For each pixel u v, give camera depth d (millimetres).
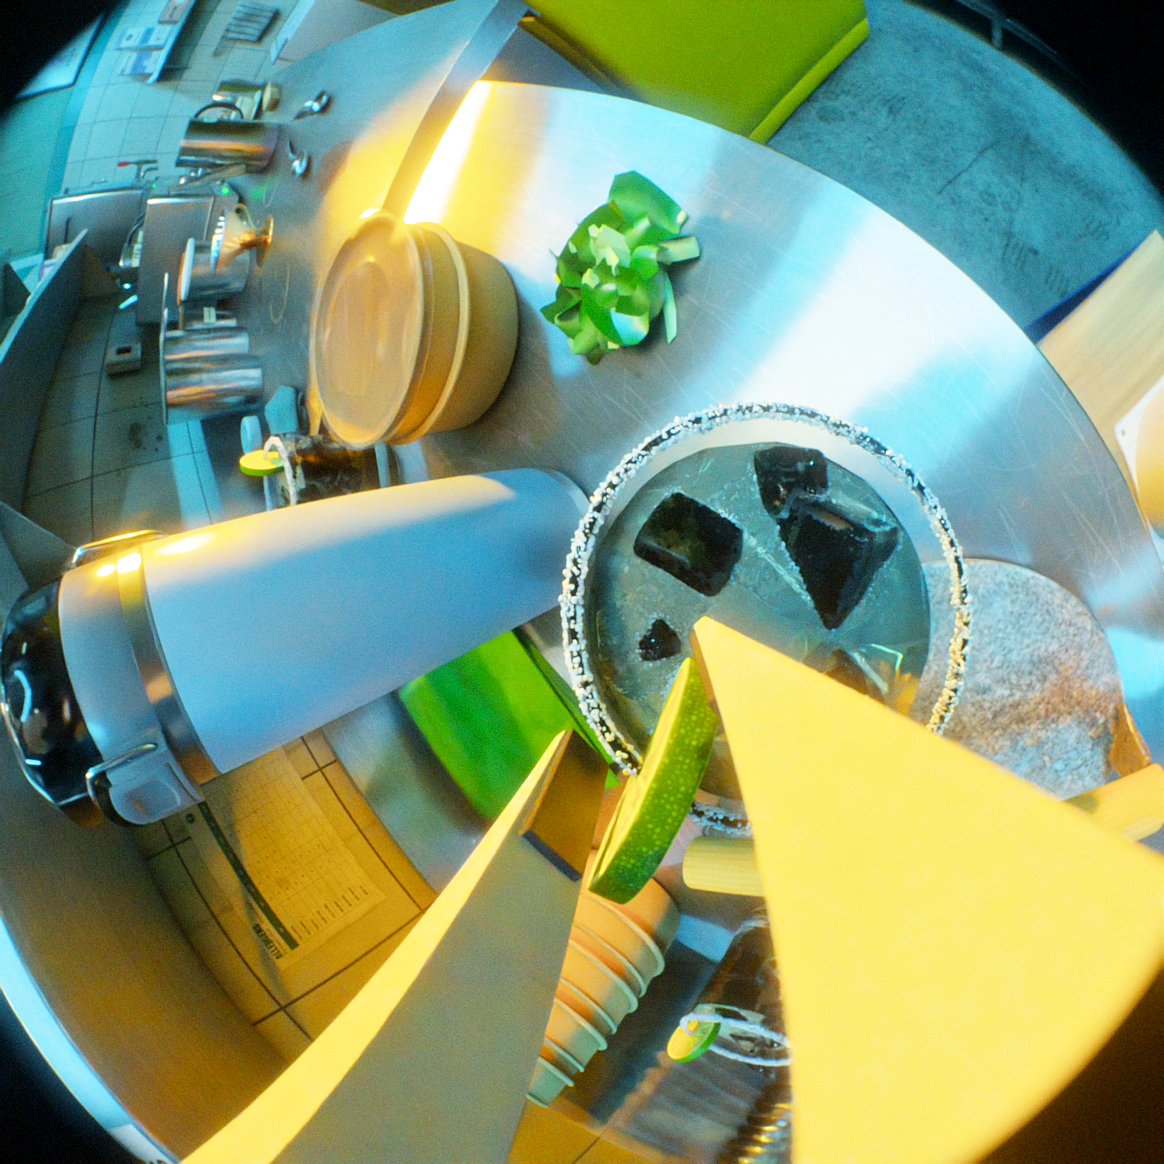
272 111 387
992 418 97
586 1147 183
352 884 342
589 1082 263
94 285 549
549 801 58
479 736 351
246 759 101
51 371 397
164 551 87
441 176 218
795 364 143
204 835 287
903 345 112
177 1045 68
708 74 390
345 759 404
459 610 151
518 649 281
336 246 322
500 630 183
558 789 62
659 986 339
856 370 128
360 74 229
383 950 308
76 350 479
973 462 107
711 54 343
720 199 133
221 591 91
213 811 308
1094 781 69
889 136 412
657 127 131
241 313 587
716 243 143
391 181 249
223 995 178
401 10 287
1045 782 90
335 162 292
